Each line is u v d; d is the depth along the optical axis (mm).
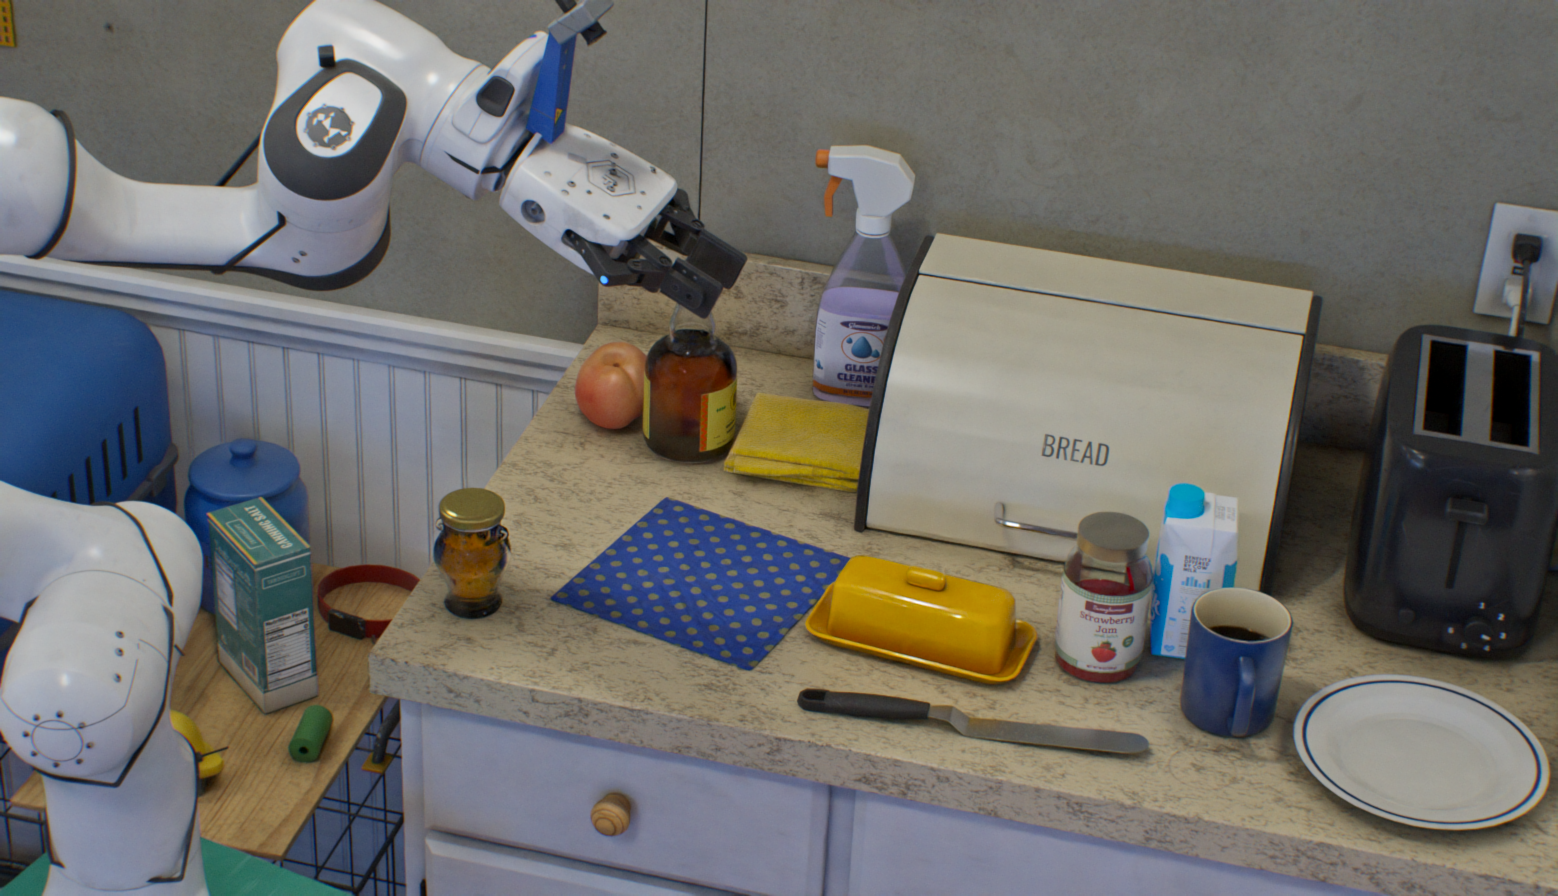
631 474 2457
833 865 2244
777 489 2446
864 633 2221
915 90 2518
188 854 1955
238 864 2185
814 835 2209
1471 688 2221
